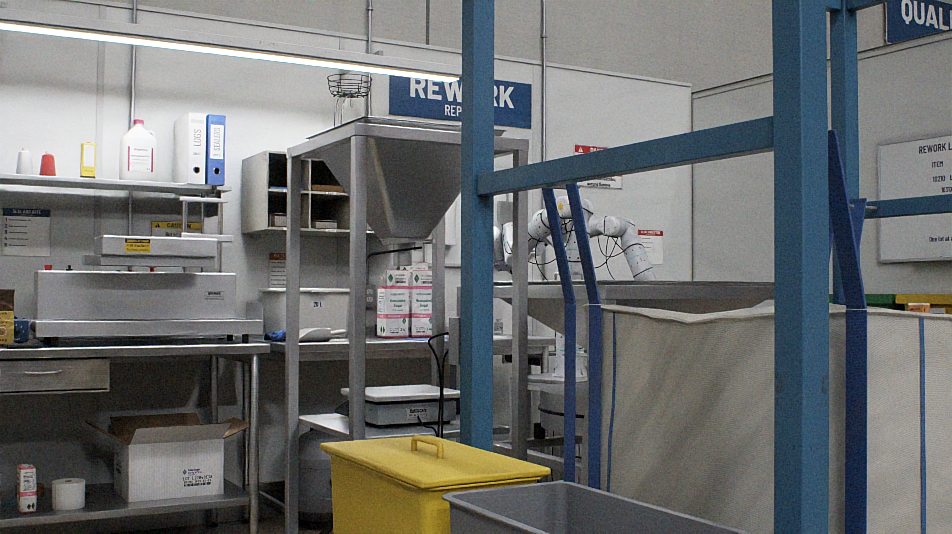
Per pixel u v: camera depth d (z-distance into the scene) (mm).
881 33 7281
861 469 1670
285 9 4974
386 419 2879
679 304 2987
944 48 4739
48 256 4389
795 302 1486
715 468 1978
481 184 2331
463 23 2400
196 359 4644
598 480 2311
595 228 5038
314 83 5040
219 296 4393
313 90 5037
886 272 5017
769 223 5721
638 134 6087
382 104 5228
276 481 4821
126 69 4575
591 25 5932
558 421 3106
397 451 2118
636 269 4929
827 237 1503
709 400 2003
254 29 4887
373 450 2129
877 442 1725
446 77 4873
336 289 4644
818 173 1496
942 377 1799
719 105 6093
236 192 4827
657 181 6155
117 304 4173
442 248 3382
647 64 6142
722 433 1966
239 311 4822
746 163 5887
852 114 3028
